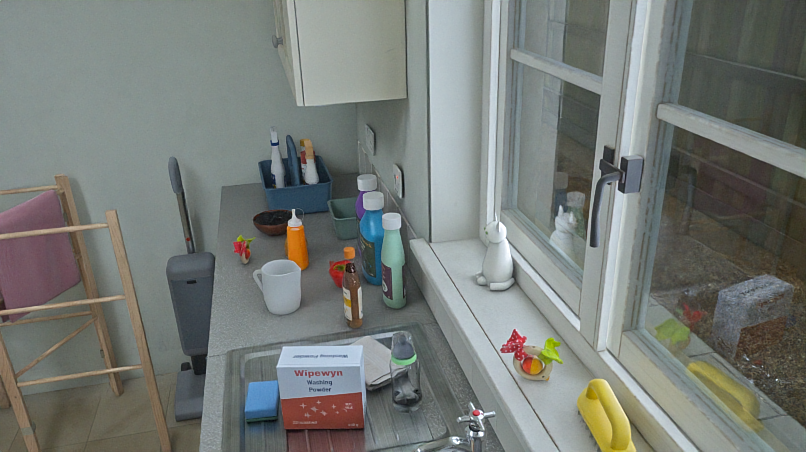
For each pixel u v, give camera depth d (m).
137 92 2.527
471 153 1.639
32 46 2.382
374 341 1.595
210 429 1.356
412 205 1.862
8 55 2.377
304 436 1.334
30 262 2.349
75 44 2.411
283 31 1.996
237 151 2.707
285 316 1.762
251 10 2.499
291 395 1.312
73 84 2.465
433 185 1.651
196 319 2.738
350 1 1.617
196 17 2.466
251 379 1.516
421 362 1.545
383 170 2.264
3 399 2.833
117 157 2.609
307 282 1.936
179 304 2.692
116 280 2.817
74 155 2.569
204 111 2.612
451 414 1.372
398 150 1.964
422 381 1.482
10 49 2.371
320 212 2.442
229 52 2.543
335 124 2.754
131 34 2.440
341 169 2.841
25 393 2.937
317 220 2.371
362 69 1.691
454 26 1.500
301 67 1.655
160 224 2.760
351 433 1.333
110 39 2.431
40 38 2.378
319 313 1.771
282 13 1.974
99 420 2.763
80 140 2.551
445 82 1.549
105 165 2.611
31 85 2.434
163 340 2.983
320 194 2.405
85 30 2.400
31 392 2.941
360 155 2.740
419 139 1.680
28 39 2.370
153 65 2.500
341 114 2.742
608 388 1.012
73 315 2.751
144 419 2.760
